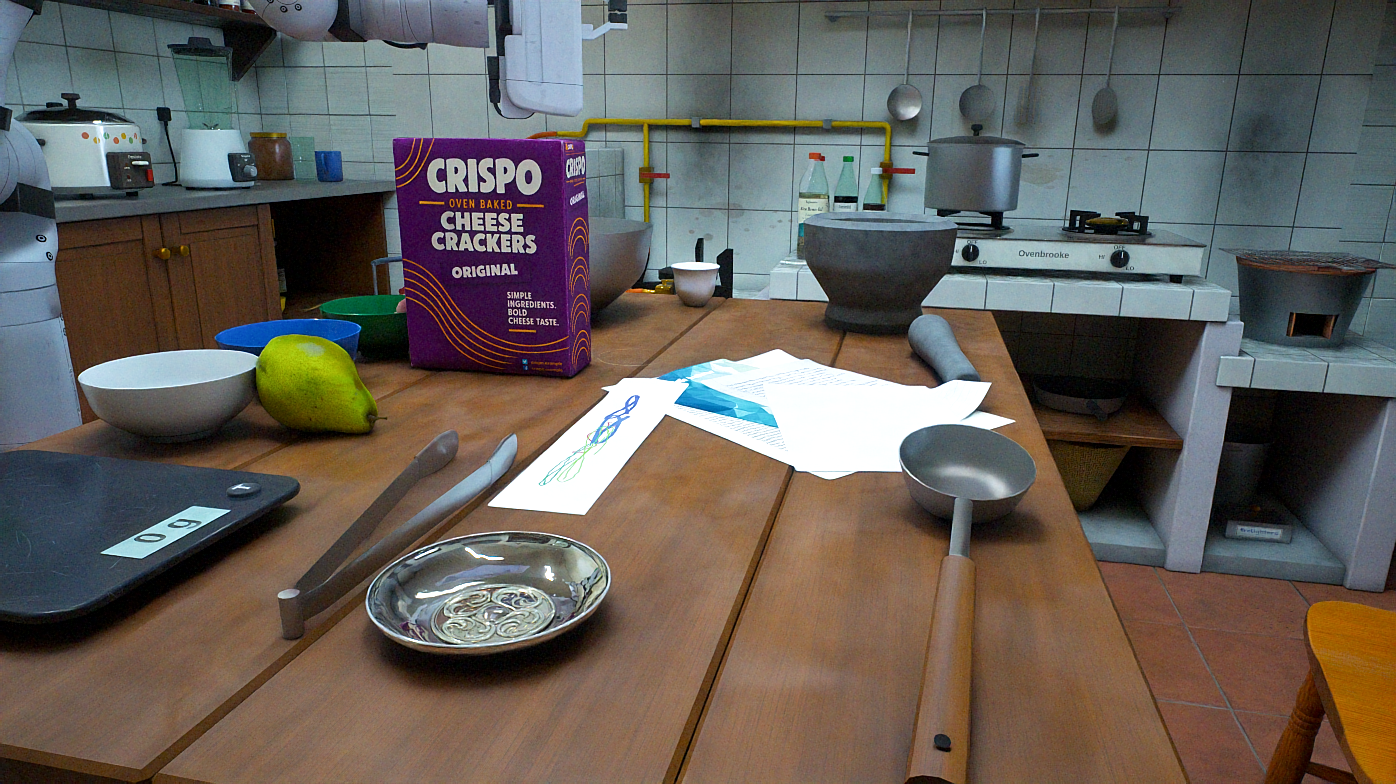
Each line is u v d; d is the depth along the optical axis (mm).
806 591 450
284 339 652
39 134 1984
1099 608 437
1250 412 2661
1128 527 2361
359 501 551
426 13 834
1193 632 1955
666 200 2870
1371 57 2364
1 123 772
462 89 2919
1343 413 2228
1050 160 2596
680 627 415
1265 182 2492
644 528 519
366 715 349
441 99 2944
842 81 2662
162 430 626
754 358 910
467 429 688
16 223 847
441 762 324
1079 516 2426
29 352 835
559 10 872
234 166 2421
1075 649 402
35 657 384
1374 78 2378
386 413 724
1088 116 2545
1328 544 2255
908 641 406
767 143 2755
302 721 345
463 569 456
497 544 468
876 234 982
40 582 410
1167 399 2320
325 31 849
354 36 864
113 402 608
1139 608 2052
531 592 440
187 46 2323
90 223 1955
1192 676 1793
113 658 384
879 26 2601
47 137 1987
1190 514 2184
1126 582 2173
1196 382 2105
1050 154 2592
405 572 438
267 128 3111
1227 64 2438
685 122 2760
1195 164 2518
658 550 492
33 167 830
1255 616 2026
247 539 498
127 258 2056
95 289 1981
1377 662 1052
